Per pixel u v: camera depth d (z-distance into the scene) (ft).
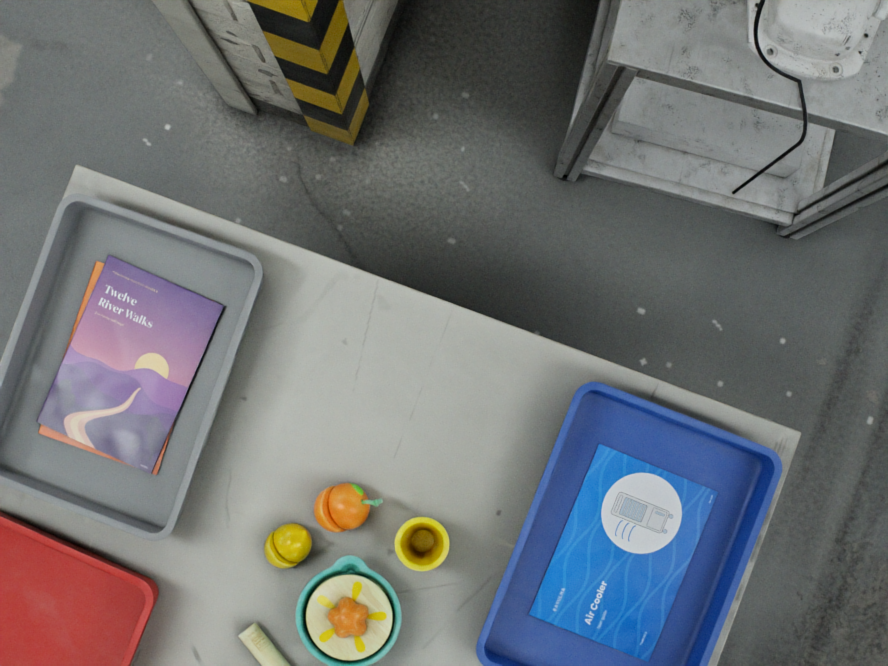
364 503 5.149
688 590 5.242
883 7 5.169
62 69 8.243
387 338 5.329
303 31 5.676
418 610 5.251
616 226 8.168
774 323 8.124
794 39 5.211
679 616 5.234
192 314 5.304
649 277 8.145
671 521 5.256
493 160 8.198
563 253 8.156
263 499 5.283
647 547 5.248
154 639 5.242
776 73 5.347
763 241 8.160
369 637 5.093
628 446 5.284
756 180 7.693
